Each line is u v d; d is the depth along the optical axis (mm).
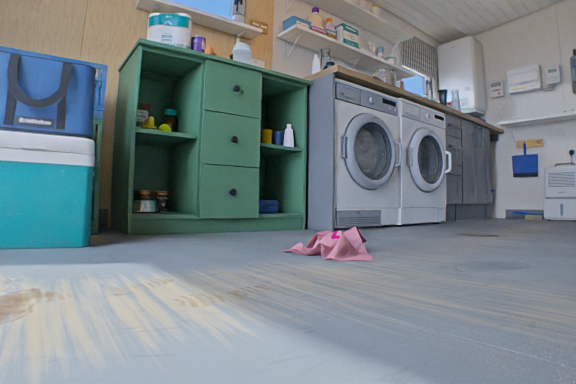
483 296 569
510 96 3374
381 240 1491
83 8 1707
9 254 825
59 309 452
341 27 2732
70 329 386
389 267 870
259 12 2396
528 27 3220
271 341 396
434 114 2573
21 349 320
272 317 485
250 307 529
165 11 1935
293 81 2010
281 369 325
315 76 2090
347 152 1976
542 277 690
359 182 2032
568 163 2839
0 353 309
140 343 367
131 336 385
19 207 923
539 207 3111
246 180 1787
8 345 327
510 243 1305
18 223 920
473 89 3440
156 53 1552
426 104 2535
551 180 2828
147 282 654
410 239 1524
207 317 473
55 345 338
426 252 1121
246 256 1026
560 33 2987
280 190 2204
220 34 2209
